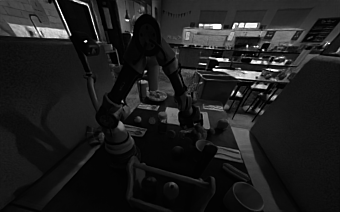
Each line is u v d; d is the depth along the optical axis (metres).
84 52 0.455
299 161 0.770
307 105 0.796
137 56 0.258
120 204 0.435
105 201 0.441
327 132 0.665
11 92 0.591
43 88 0.708
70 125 0.921
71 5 2.799
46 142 0.779
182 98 0.352
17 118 0.626
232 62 3.539
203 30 5.571
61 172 0.848
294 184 0.774
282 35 5.174
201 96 1.543
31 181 0.749
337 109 0.649
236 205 0.379
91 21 2.848
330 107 0.678
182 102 0.360
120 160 0.485
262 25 6.779
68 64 0.823
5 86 0.571
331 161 0.625
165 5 7.085
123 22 7.206
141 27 0.224
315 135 0.714
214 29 5.472
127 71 0.285
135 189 0.394
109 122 0.370
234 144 0.723
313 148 0.710
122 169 0.509
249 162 1.010
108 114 0.349
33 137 0.706
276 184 0.860
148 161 0.592
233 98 2.137
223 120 0.796
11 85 0.588
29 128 0.680
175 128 0.822
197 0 6.683
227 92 1.495
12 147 0.629
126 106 1.306
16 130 0.631
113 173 0.531
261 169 0.957
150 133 0.766
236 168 0.586
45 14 2.003
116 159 0.479
